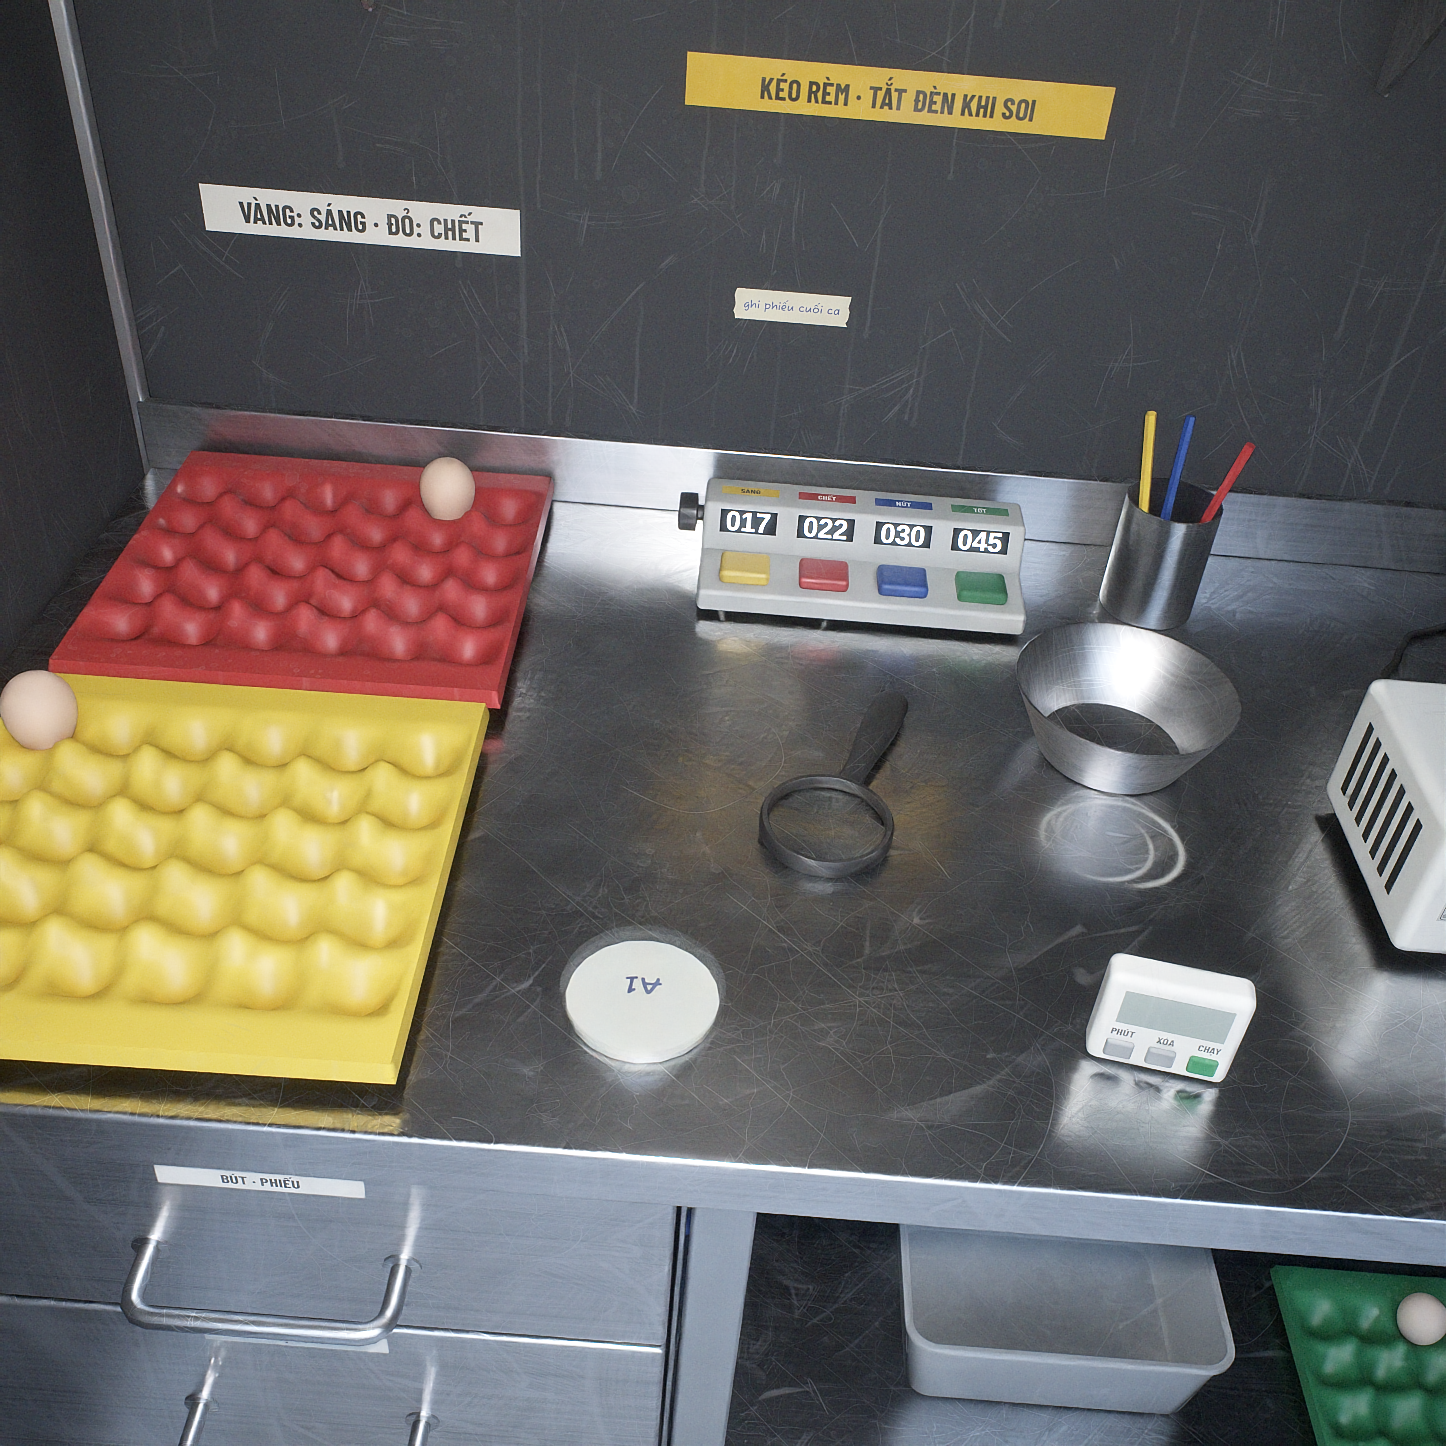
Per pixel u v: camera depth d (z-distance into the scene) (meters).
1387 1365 1.359
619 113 1.031
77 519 1.097
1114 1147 0.737
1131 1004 0.749
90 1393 0.911
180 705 0.924
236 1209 0.777
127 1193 0.772
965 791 0.951
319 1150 0.720
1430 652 1.122
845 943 0.836
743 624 1.088
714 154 1.046
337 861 0.843
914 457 1.188
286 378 1.170
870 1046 0.778
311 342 1.150
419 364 1.157
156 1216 0.784
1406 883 0.836
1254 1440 1.310
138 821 0.845
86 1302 0.850
